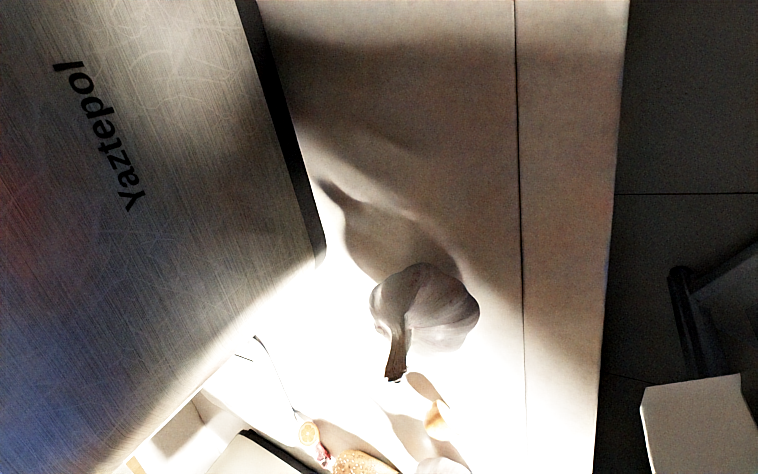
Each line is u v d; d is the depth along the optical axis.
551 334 0.189
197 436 0.685
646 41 0.733
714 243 0.813
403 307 0.186
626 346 1.027
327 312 0.296
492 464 0.262
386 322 0.194
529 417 0.222
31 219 0.111
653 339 0.977
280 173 0.197
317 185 0.239
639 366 1.031
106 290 0.128
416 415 0.289
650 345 0.988
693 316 0.725
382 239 0.227
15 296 0.108
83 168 0.122
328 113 0.208
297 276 0.211
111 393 0.130
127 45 0.133
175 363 0.150
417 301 0.184
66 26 0.118
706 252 0.828
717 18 0.666
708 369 0.622
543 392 0.208
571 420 0.206
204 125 0.159
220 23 0.165
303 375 0.370
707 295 0.753
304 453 0.465
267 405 0.414
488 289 0.199
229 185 0.170
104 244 0.128
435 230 0.202
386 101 0.184
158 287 0.143
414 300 0.184
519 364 0.209
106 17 0.127
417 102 0.175
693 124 0.747
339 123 0.207
